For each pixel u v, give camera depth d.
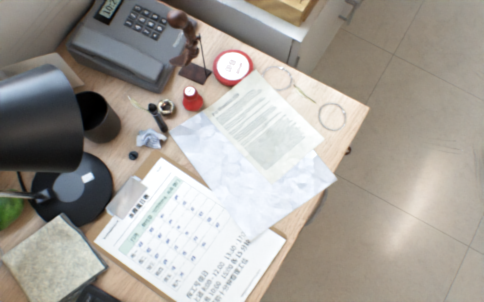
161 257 0.779
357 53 1.740
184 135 0.848
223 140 0.847
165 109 0.863
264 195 0.817
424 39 1.764
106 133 0.796
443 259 1.517
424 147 1.633
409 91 1.697
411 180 1.596
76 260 0.770
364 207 1.565
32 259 0.768
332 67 1.720
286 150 0.842
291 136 0.851
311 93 0.878
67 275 0.762
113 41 0.806
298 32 0.906
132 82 0.861
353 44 1.751
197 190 0.815
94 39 0.800
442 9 1.807
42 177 0.800
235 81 0.864
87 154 0.817
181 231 0.793
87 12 0.923
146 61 0.822
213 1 0.937
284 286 1.483
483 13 1.806
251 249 0.786
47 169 0.508
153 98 0.870
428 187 1.589
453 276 1.500
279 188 0.822
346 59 1.731
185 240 0.789
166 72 0.854
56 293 0.753
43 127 0.466
